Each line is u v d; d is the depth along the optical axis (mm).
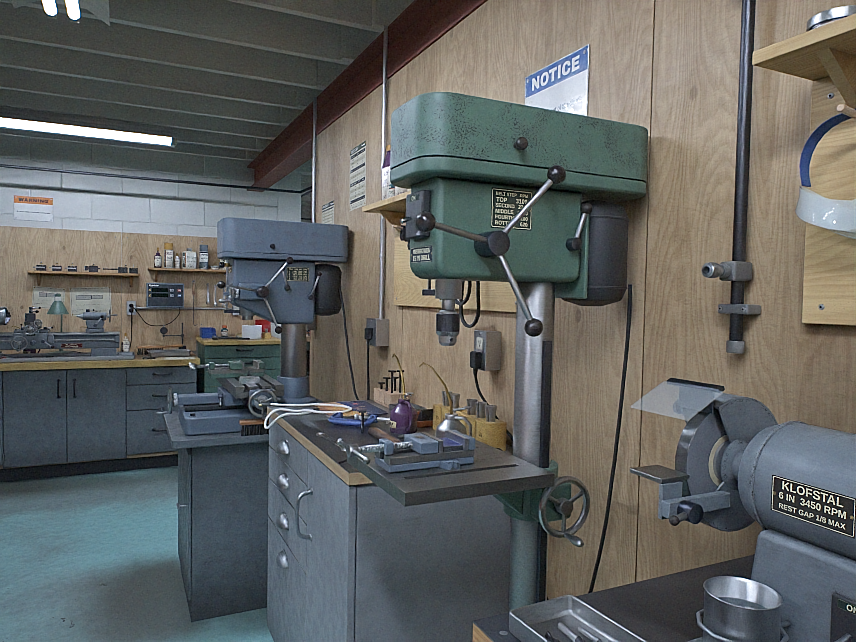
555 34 1529
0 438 4128
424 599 1522
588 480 1419
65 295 4780
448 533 1542
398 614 1493
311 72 3216
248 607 2571
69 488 4097
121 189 4932
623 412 1320
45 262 4715
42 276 4710
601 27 1382
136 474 4434
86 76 3141
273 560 2148
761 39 1035
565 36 1494
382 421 1989
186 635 2382
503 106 1059
